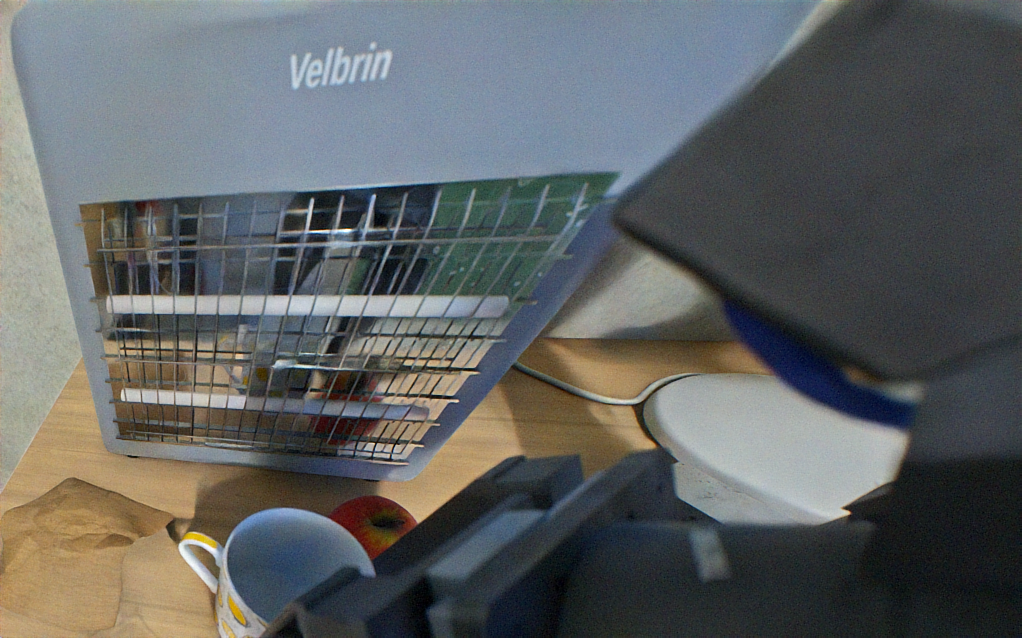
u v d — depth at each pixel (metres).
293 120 0.149
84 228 0.198
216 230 0.186
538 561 0.075
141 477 0.350
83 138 0.169
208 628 0.255
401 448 0.269
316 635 0.097
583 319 0.407
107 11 0.139
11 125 0.383
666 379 0.356
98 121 0.163
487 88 0.132
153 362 0.247
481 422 0.352
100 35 0.143
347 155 0.154
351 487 0.319
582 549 0.082
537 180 0.147
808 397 0.056
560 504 0.101
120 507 0.289
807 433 0.270
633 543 0.076
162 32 0.139
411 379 0.225
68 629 0.264
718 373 0.342
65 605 0.246
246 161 0.163
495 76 0.130
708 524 0.074
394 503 0.236
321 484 0.324
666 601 0.067
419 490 0.310
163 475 0.349
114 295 0.225
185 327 0.231
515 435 0.338
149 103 0.155
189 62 0.143
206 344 0.237
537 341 0.423
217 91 0.148
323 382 0.240
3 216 0.456
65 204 0.192
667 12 0.113
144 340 0.245
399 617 0.083
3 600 0.263
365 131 0.147
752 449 0.278
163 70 0.146
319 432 0.274
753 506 0.255
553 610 0.078
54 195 0.190
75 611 0.245
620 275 0.371
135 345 0.241
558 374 0.384
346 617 0.084
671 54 0.119
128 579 0.285
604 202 0.147
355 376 0.232
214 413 0.282
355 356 0.222
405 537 0.167
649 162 0.138
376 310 0.194
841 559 0.056
